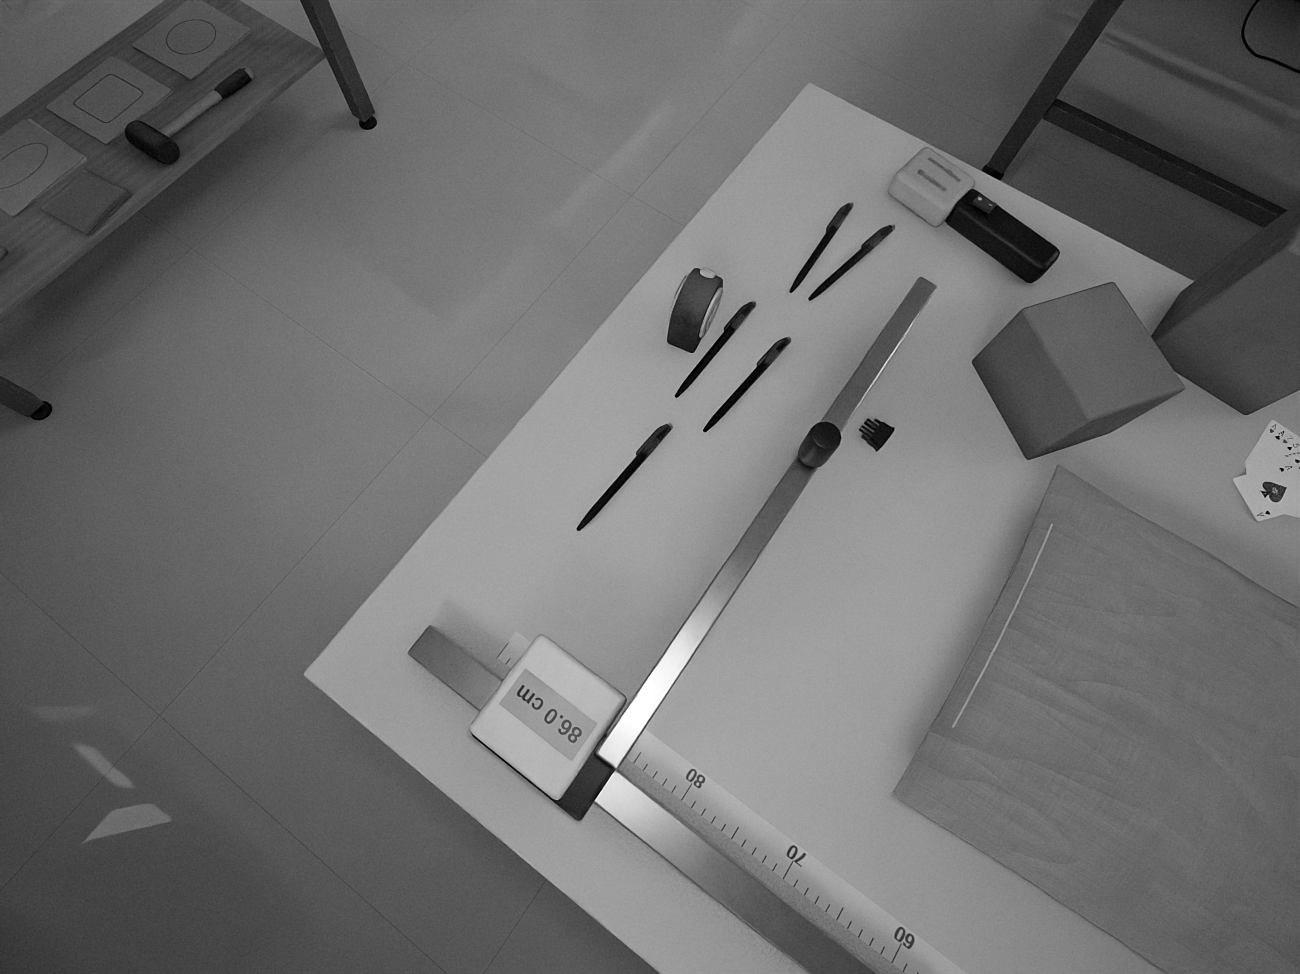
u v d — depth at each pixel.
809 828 0.552
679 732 0.575
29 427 1.513
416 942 1.196
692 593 0.615
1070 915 0.534
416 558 0.621
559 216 1.740
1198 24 2.030
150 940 1.189
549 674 0.517
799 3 2.026
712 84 1.907
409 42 1.939
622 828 0.549
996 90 1.921
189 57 1.601
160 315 1.617
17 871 1.220
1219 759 0.498
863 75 1.931
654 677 0.503
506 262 1.689
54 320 1.607
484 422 1.539
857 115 0.816
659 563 0.624
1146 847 0.483
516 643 0.597
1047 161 1.836
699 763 0.567
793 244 0.750
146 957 1.180
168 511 1.453
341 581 1.410
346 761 1.293
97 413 1.528
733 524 0.638
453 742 0.568
